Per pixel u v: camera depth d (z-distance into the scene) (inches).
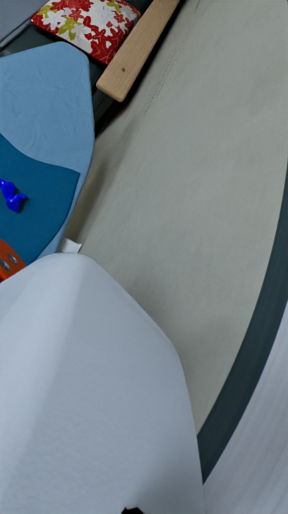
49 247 15.08
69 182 16.85
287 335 3.05
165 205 10.29
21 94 17.71
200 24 23.33
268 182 5.89
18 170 15.99
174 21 43.98
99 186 23.16
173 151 12.79
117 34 38.22
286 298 3.58
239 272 5.03
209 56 15.77
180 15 41.25
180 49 25.32
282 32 8.77
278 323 3.37
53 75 19.04
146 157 16.07
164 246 8.51
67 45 20.34
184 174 10.38
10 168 15.85
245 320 4.02
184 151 11.63
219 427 2.61
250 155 7.17
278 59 8.23
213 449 2.31
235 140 8.35
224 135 9.20
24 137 16.84
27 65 18.58
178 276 6.84
